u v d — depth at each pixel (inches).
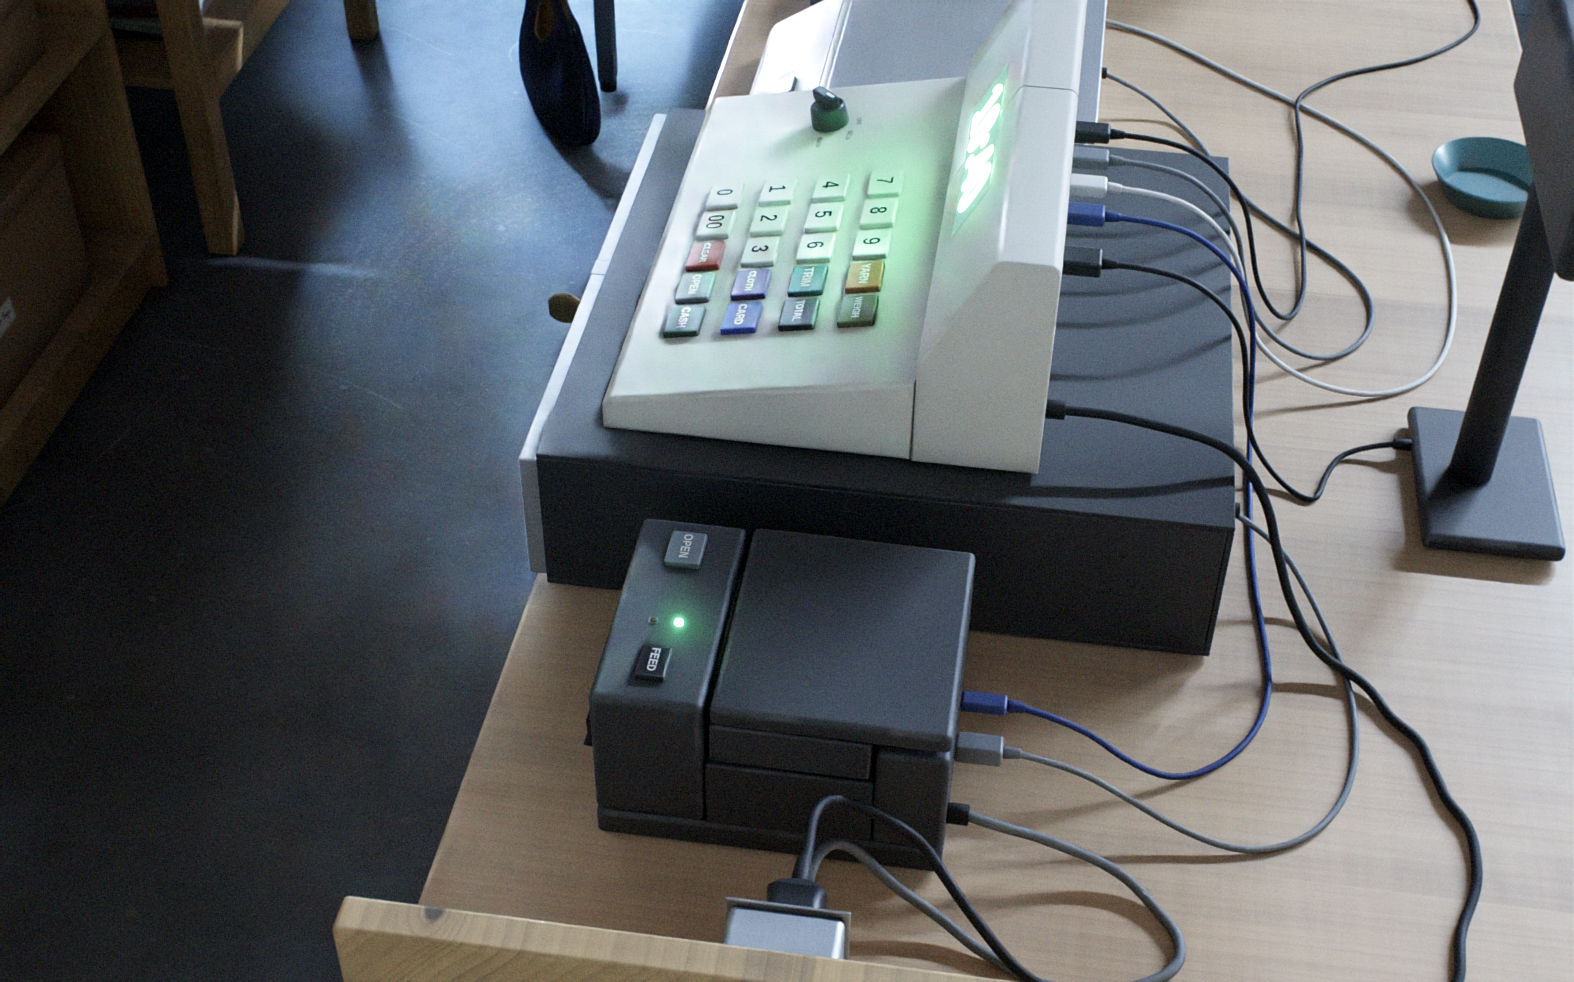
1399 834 45.16
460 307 121.12
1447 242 62.68
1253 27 73.16
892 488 47.12
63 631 100.13
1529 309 49.57
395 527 106.34
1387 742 47.22
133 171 116.78
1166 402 49.74
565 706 47.56
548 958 34.65
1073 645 49.41
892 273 49.72
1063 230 44.82
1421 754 46.77
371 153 133.84
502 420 113.18
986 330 44.92
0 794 92.26
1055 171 46.48
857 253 50.36
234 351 117.44
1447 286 61.17
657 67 143.10
